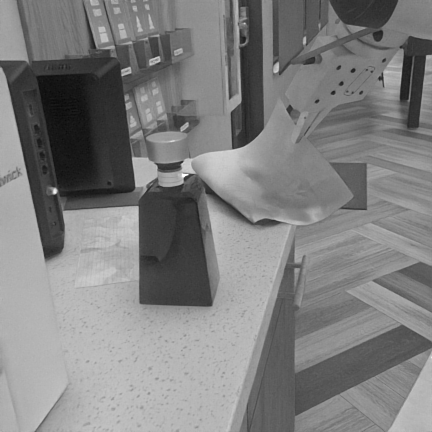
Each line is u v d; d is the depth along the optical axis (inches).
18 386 15.02
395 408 65.33
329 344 77.34
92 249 28.09
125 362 19.31
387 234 109.81
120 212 32.79
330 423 63.60
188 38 78.88
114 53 57.67
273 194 32.43
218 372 18.51
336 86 27.28
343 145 172.07
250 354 19.40
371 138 177.71
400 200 126.34
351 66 26.45
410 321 81.55
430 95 235.62
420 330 79.36
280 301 35.73
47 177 26.21
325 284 92.83
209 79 82.79
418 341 77.00
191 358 19.29
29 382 15.51
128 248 27.97
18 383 15.00
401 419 22.03
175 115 74.28
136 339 20.55
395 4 18.90
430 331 79.03
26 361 15.30
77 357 19.75
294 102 27.63
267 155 34.21
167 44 70.66
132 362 19.28
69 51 50.86
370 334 79.04
